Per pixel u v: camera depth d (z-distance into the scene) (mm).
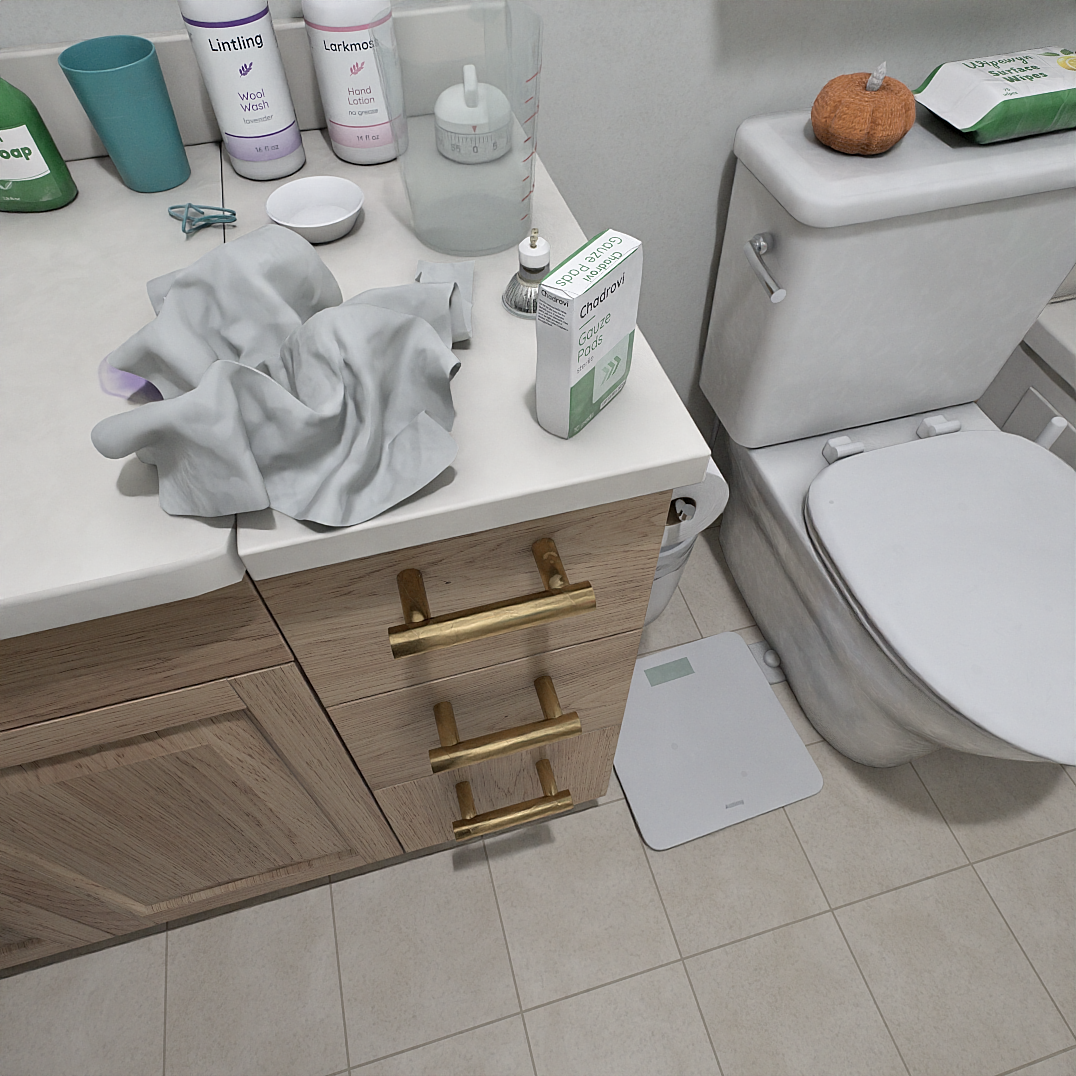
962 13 827
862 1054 942
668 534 746
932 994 981
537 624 483
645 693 1219
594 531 524
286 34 655
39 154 600
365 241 602
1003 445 971
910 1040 951
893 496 917
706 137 859
